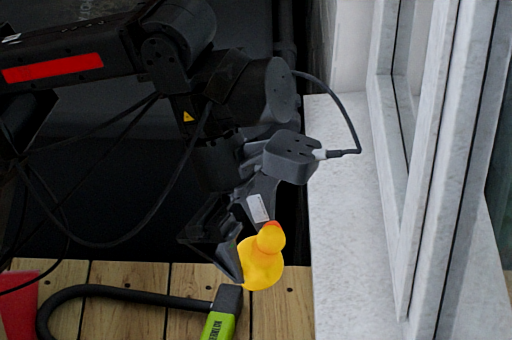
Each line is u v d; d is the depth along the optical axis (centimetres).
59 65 107.5
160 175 165.1
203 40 102.7
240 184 108.2
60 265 154.0
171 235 173.2
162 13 101.0
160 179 165.6
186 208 169.4
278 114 102.2
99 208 169.4
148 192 167.3
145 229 172.3
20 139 116.7
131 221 171.2
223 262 110.7
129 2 177.7
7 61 109.5
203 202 168.6
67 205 169.0
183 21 100.7
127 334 144.4
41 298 148.8
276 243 112.2
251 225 287.1
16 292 149.1
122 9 175.8
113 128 156.4
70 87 159.1
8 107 115.4
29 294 148.9
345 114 103.8
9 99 116.2
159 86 103.0
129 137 157.4
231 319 142.5
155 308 148.3
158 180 165.7
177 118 106.3
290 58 175.3
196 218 105.4
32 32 111.7
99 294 148.2
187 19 101.2
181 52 101.2
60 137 160.3
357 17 163.3
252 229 285.9
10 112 115.2
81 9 175.5
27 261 154.4
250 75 101.4
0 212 125.5
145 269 154.2
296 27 279.0
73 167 164.0
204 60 104.7
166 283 152.2
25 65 109.1
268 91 100.8
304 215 225.3
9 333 143.1
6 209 127.5
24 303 147.6
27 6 175.7
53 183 166.1
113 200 168.4
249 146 107.2
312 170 105.5
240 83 101.6
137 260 176.8
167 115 156.5
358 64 168.3
